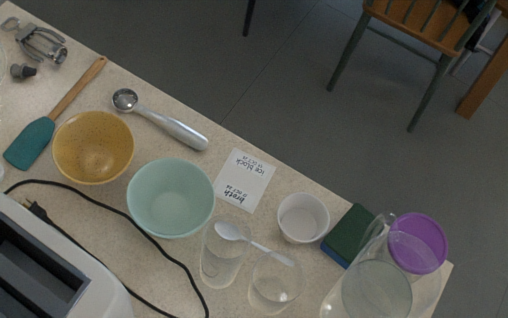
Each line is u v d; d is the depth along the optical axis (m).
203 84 2.212
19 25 1.079
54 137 0.904
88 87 1.033
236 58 2.298
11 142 0.954
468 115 2.317
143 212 0.904
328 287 0.921
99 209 0.924
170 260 0.899
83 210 0.918
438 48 1.895
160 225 0.913
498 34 2.643
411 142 2.235
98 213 0.920
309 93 2.269
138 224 0.857
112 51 2.224
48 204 0.912
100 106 1.018
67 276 0.709
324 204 0.946
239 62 2.290
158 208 0.928
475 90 2.201
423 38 1.894
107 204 0.930
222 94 2.203
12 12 1.093
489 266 2.023
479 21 1.707
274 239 0.948
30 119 0.982
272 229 0.956
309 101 2.251
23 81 1.018
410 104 2.327
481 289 1.973
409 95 2.349
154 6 2.370
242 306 0.885
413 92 2.361
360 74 2.360
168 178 0.936
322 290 0.917
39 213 0.880
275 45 2.362
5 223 0.692
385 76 2.378
